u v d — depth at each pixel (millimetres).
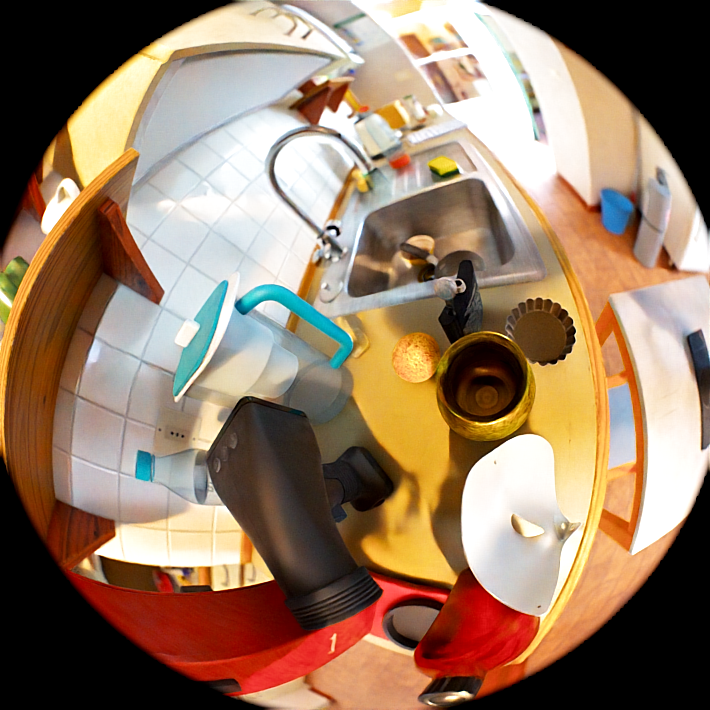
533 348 232
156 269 277
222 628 57
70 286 100
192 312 341
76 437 130
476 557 102
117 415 208
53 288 64
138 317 254
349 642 107
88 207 68
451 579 163
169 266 298
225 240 396
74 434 128
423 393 302
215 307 201
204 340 179
